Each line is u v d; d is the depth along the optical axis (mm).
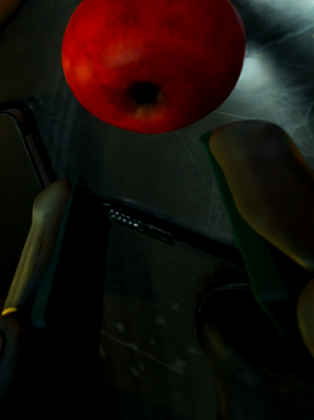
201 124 183
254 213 53
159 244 217
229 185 60
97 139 213
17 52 219
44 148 234
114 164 213
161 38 119
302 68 158
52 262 69
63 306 64
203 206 197
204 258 206
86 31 133
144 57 121
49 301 62
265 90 166
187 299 220
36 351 60
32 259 71
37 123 230
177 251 213
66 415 60
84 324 66
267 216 51
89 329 67
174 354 237
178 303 224
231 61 123
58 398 60
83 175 226
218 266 204
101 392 279
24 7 207
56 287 65
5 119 218
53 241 73
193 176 194
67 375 63
